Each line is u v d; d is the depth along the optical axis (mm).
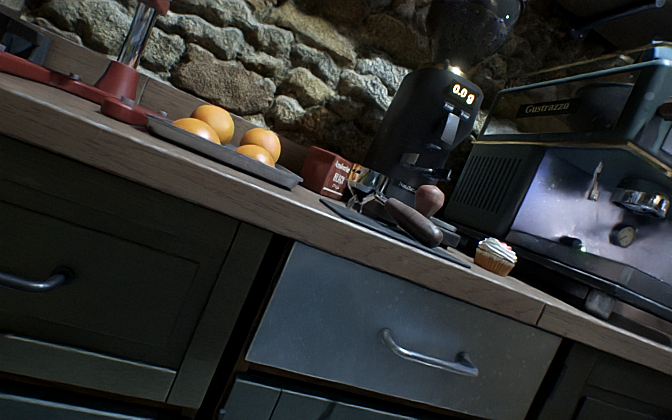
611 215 876
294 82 930
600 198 858
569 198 834
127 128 376
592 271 600
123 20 826
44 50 736
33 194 341
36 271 348
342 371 450
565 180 822
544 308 483
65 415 374
